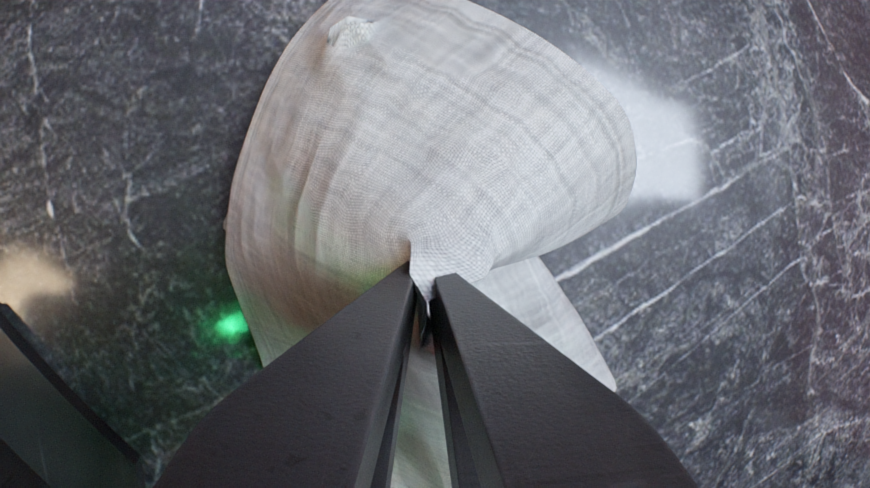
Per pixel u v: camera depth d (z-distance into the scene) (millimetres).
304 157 147
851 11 252
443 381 104
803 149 255
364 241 124
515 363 80
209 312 221
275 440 62
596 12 231
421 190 120
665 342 254
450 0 148
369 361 80
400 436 198
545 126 127
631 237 245
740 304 259
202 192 216
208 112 212
